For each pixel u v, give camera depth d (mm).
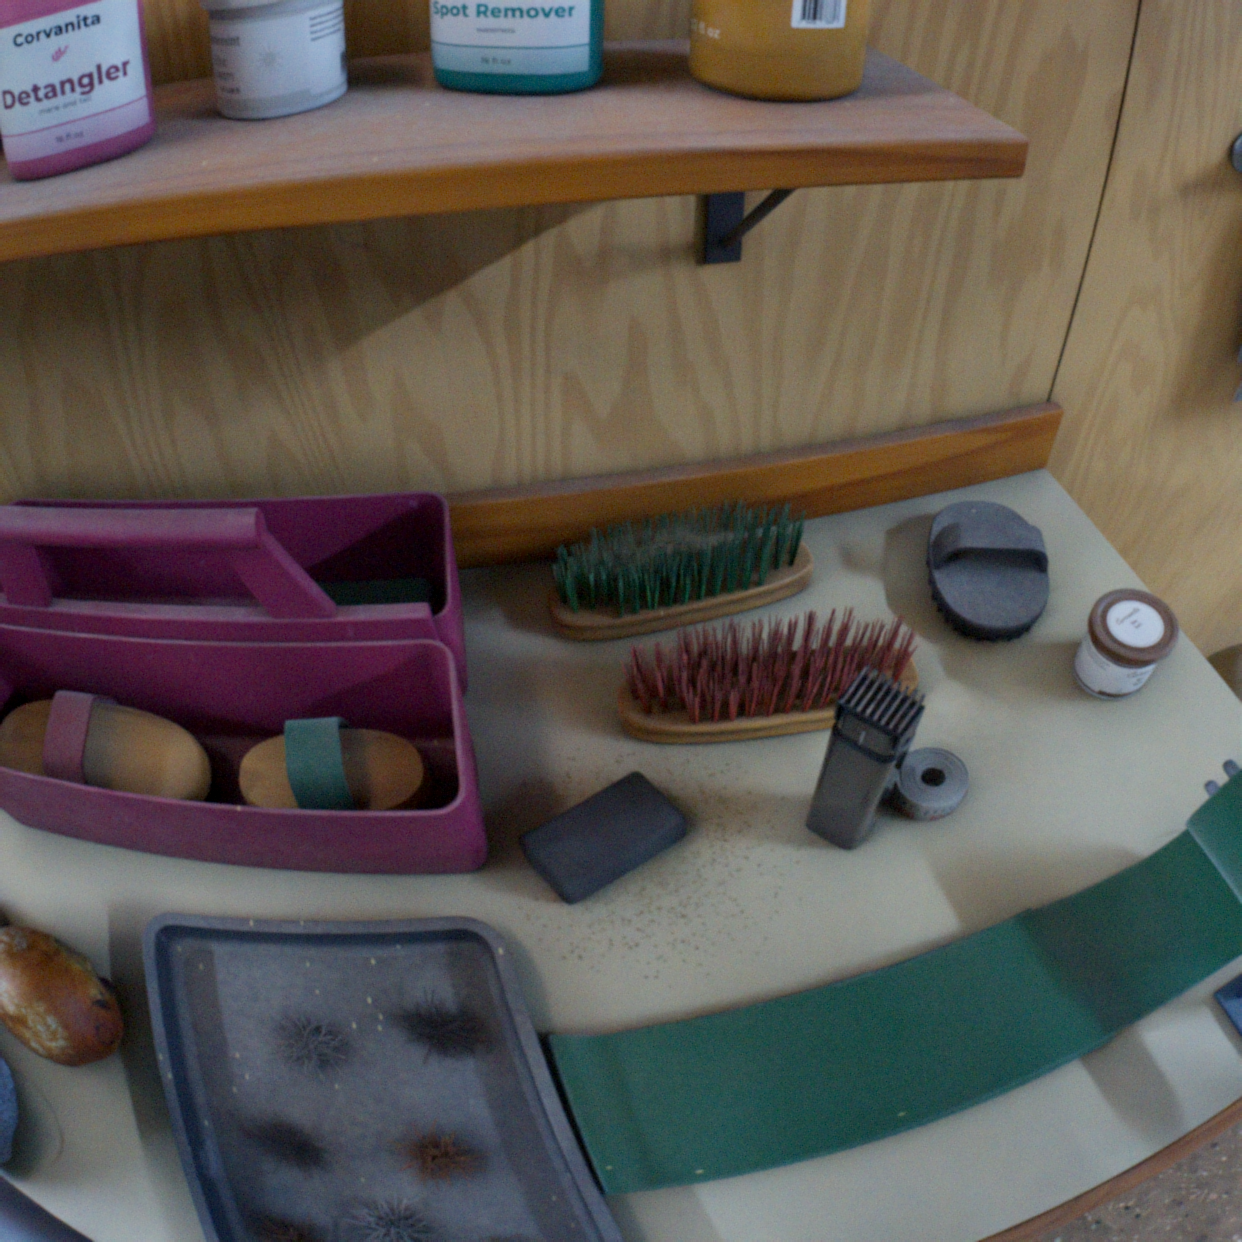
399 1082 242
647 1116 247
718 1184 214
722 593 589
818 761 488
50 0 241
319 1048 241
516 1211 177
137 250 436
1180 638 576
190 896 311
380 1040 265
